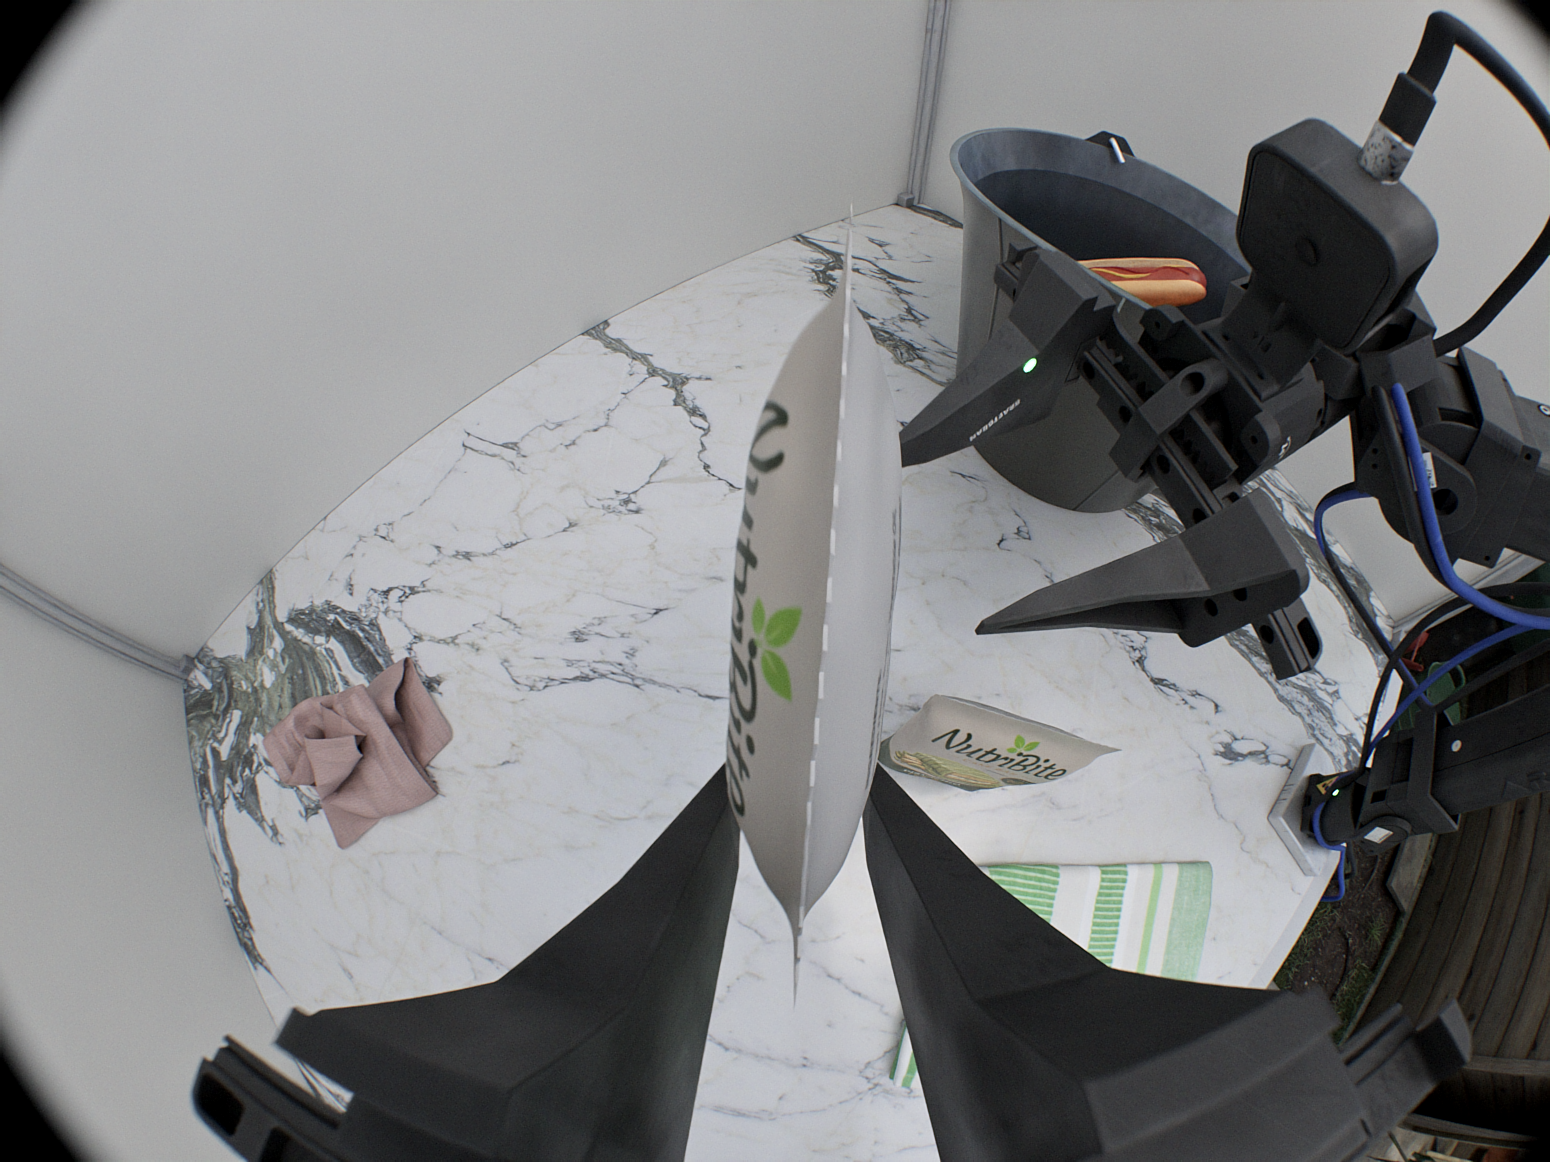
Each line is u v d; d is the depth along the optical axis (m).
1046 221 0.388
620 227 0.451
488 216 0.348
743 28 0.322
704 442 0.455
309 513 0.414
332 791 0.276
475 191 0.320
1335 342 0.078
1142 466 0.146
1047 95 0.388
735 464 0.444
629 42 0.283
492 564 0.407
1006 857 0.312
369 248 0.289
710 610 0.389
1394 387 0.088
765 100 0.411
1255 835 0.299
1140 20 0.237
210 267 0.180
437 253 0.341
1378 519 0.351
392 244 0.302
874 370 0.061
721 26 0.310
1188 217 0.322
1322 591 0.390
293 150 0.173
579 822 0.323
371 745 0.289
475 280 0.390
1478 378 0.068
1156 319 0.120
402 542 0.418
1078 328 0.132
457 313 0.402
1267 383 0.105
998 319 0.308
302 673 0.361
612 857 0.314
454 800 0.324
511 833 0.317
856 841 0.321
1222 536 0.100
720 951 0.074
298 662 0.365
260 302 0.239
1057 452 0.358
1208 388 0.109
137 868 0.158
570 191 0.382
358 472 0.436
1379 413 0.096
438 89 0.222
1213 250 0.321
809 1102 0.238
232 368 0.252
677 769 0.341
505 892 0.298
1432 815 0.148
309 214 0.224
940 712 0.187
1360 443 0.115
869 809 0.083
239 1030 0.157
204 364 0.225
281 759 0.265
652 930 0.053
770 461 0.062
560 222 0.403
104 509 0.187
